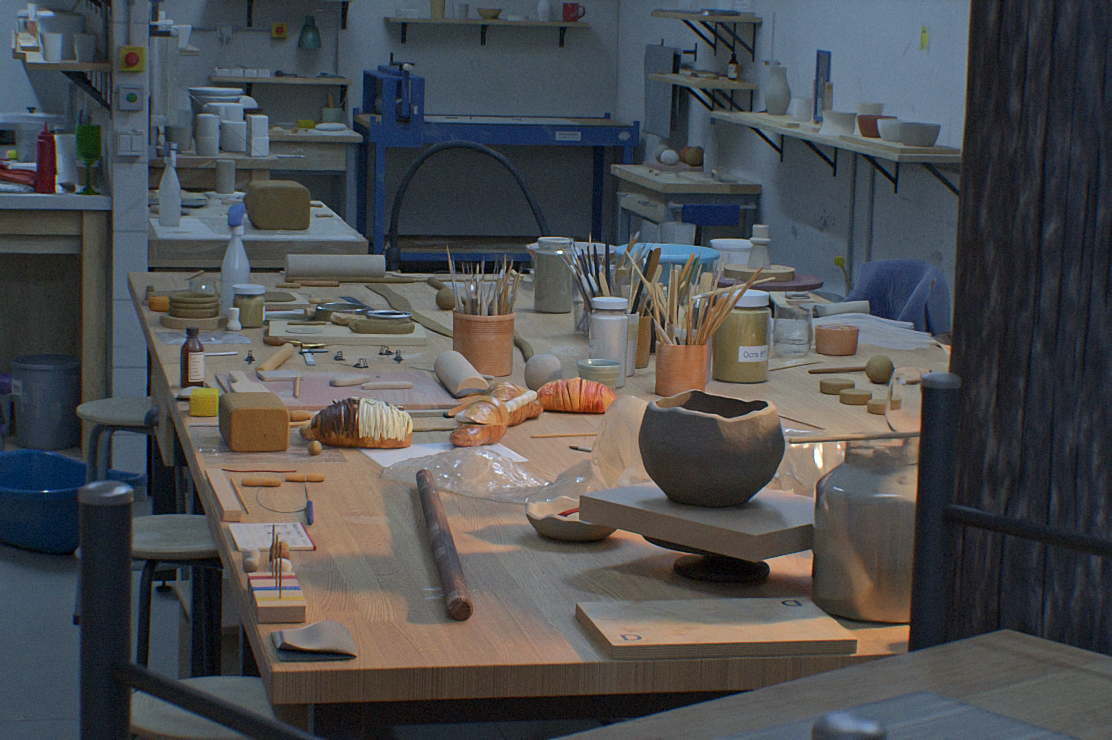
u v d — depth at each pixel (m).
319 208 8.358
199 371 4.673
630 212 10.881
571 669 2.921
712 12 10.203
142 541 4.536
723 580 3.321
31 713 5.329
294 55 12.336
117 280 7.311
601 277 4.920
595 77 12.667
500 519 3.661
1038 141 1.702
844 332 5.325
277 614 3.048
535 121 12.255
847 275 8.570
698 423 3.280
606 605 3.112
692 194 10.214
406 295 6.091
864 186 9.006
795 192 9.798
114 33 7.199
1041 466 1.729
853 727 0.859
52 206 7.261
